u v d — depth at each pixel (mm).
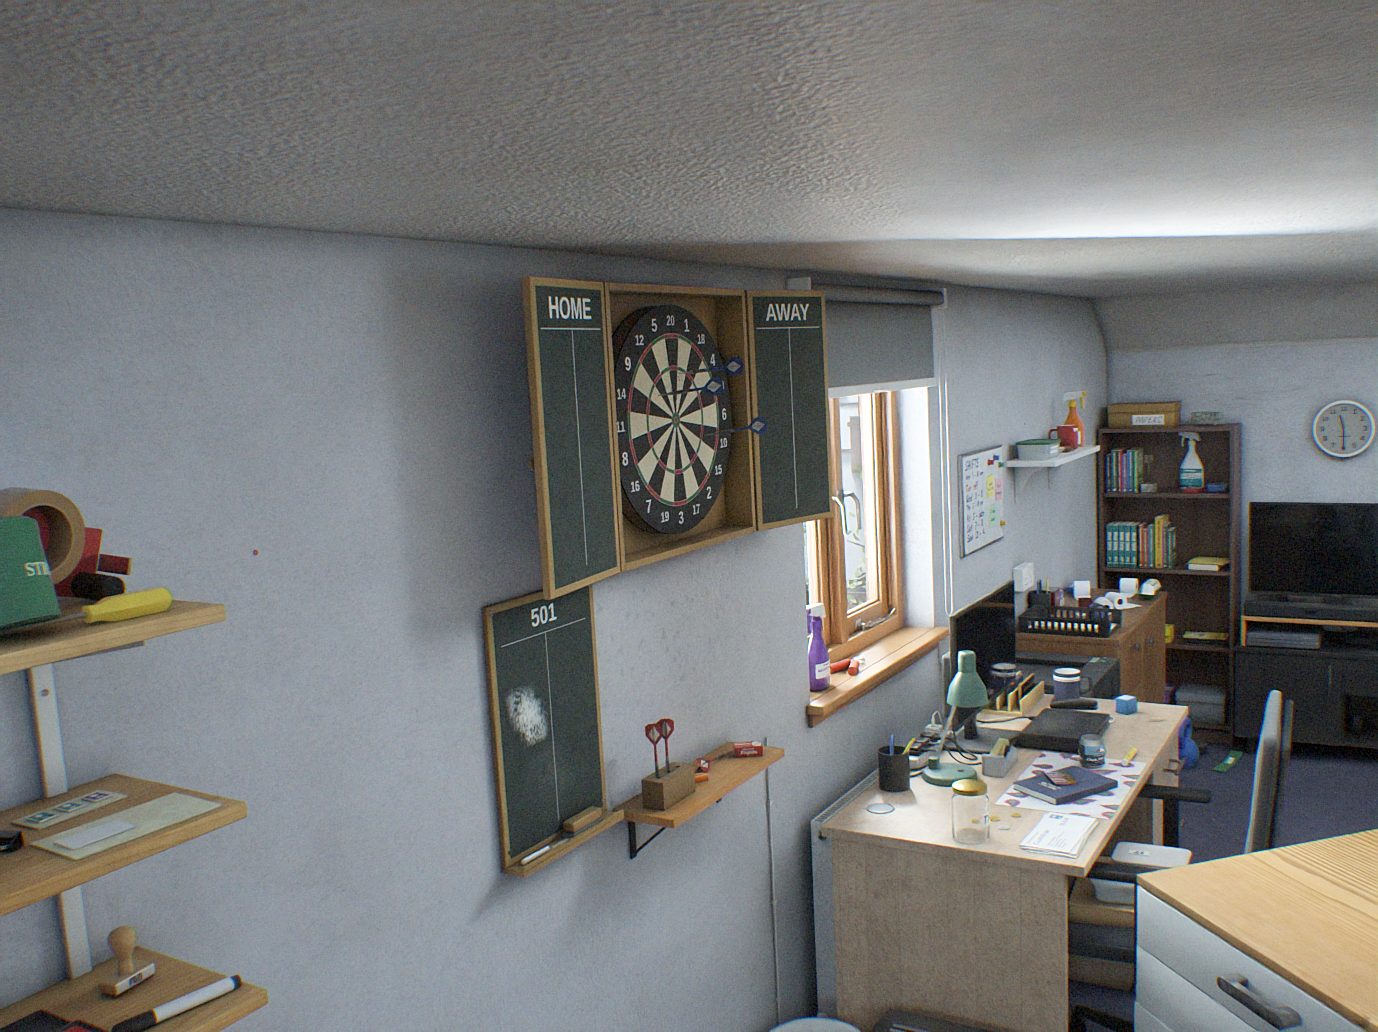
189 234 1536
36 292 1365
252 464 1627
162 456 1510
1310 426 5441
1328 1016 1935
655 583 2481
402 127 1043
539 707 2146
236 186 1291
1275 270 3967
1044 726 3442
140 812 1308
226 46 762
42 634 1188
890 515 3849
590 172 1339
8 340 1338
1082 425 4962
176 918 1535
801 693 3065
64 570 1297
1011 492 4560
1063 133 1240
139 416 1481
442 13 722
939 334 3869
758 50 850
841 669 3394
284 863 1683
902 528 3882
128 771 1476
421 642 1909
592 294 2130
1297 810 4735
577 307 2080
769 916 2940
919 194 1667
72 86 832
